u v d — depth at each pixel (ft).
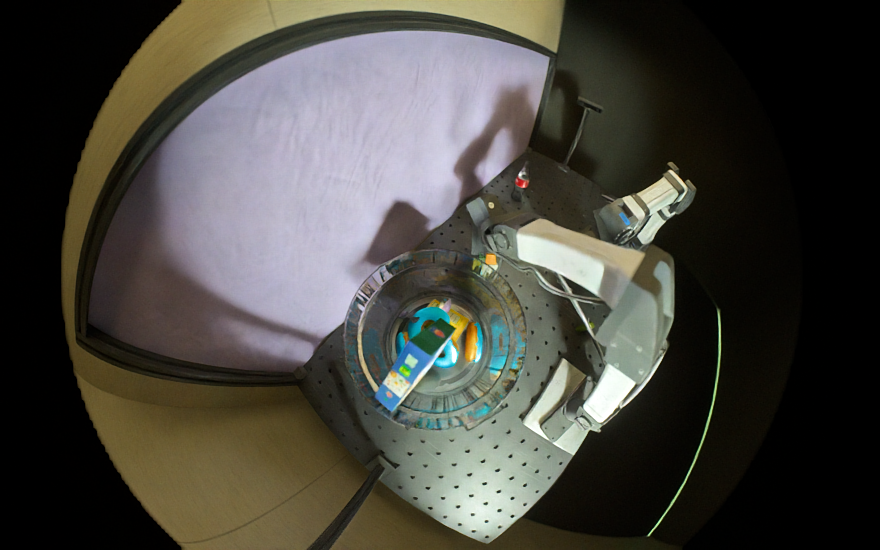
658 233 4.552
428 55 0.651
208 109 0.203
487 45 0.784
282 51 0.221
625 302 0.406
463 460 1.067
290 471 0.920
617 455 1.969
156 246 0.240
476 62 0.879
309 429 1.673
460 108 1.142
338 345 1.562
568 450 0.949
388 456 1.105
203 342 0.552
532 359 1.403
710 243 2.426
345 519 0.410
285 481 0.775
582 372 1.307
